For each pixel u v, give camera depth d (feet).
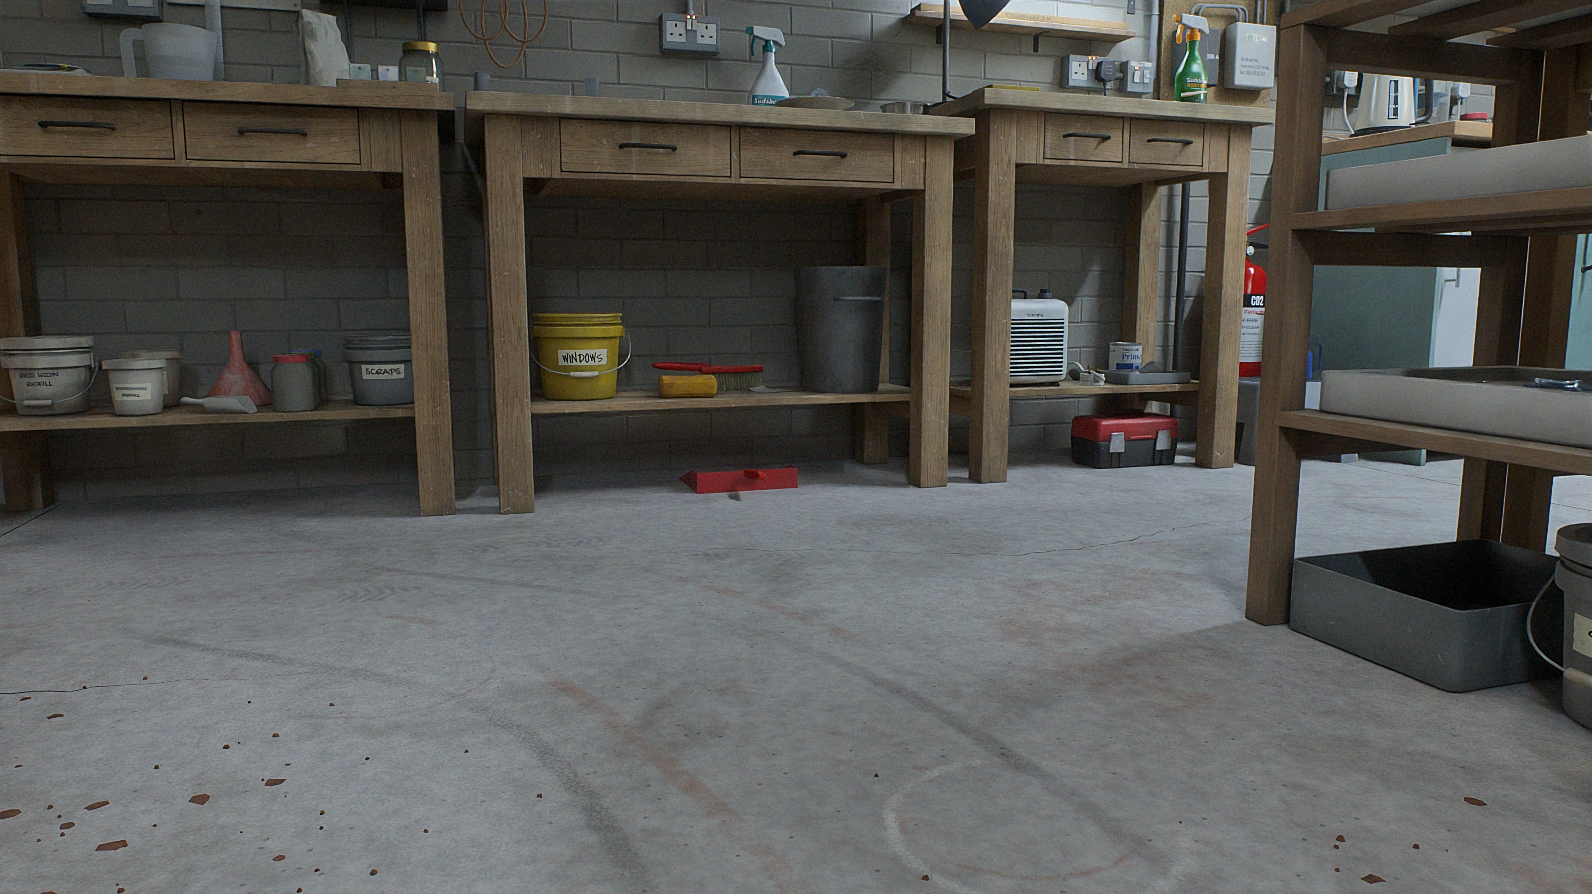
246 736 3.509
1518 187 3.571
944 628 4.664
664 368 8.177
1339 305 9.787
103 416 6.678
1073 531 6.570
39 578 5.470
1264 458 4.622
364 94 6.414
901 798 3.084
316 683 3.996
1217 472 8.740
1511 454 3.510
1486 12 4.136
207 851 2.773
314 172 6.673
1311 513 7.089
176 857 2.741
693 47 8.396
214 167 6.366
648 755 3.376
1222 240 8.647
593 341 7.521
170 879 2.636
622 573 5.594
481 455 8.463
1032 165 8.114
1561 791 3.087
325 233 7.880
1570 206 3.277
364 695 3.878
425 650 4.375
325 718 3.664
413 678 4.053
